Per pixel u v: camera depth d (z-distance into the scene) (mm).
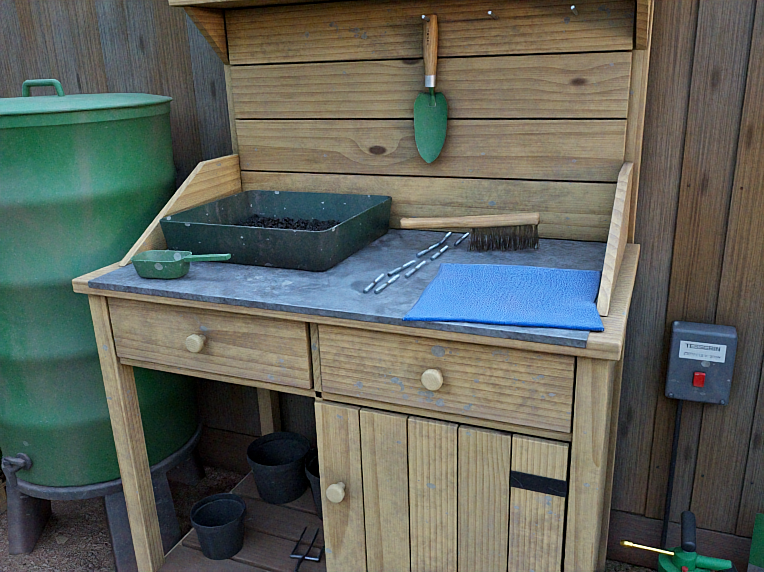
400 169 1575
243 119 1720
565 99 1388
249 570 1555
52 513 2040
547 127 1418
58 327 1507
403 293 1175
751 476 1558
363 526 1260
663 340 1547
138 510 1500
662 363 1558
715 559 1370
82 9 1886
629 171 1284
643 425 1625
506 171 1480
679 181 1432
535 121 1424
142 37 1837
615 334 977
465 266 1297
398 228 1623
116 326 1352
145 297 1267
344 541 1290
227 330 1242
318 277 1280
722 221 1422
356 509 1254
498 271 1260
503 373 1052
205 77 1799
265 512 1755
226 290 1224
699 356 1464
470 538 1173
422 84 1493
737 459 1563
